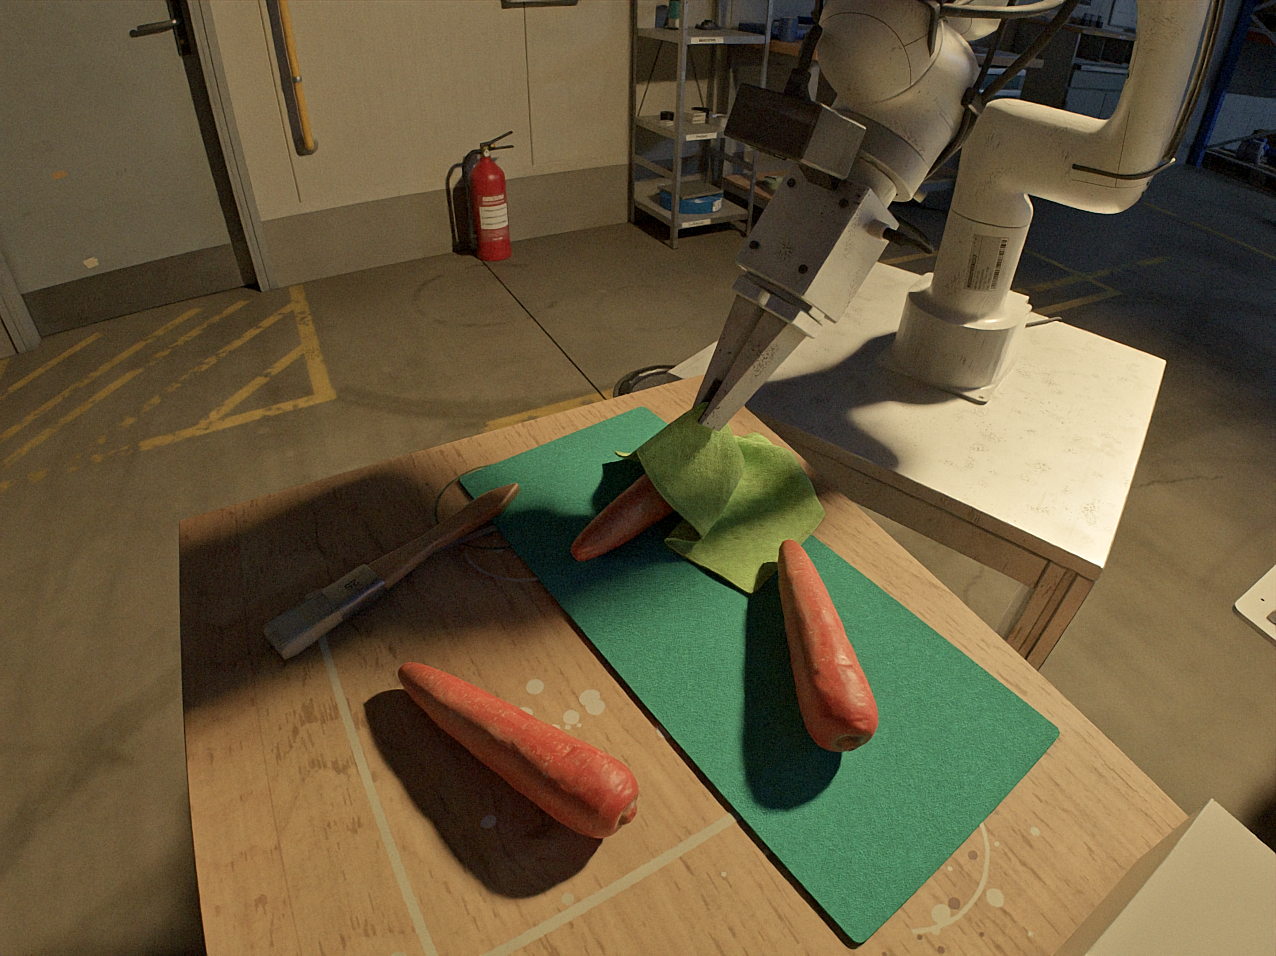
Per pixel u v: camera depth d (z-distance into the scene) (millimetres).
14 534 1586
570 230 3241
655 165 2991
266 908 294
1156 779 1150
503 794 348
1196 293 3001
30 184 2130
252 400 2081
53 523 1625
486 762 340
